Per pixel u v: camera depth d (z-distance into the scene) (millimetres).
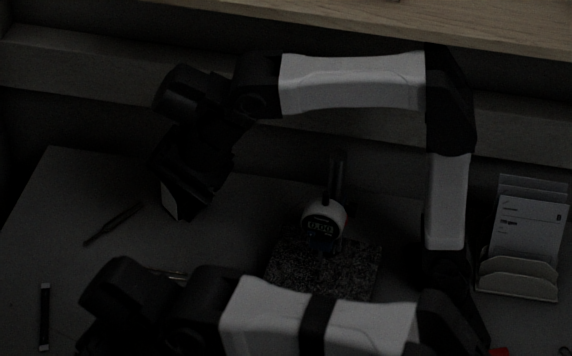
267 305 885
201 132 1196
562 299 1441
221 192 1544
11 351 1280
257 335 875
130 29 1488
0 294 1349
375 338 841
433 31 1138
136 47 1482
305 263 1396
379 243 1492
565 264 1496
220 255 1443
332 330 856
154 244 1447
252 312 880
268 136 1597
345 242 1435
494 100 1466
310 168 1632
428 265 1327
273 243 1471
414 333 865
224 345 888
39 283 1371
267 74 1148
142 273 937
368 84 1136
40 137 1657
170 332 895
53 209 1482
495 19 1168
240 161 1640
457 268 1325
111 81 1490
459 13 1171
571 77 1452
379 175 1625
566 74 1450
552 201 1420
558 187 1433
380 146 1583
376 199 1566
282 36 1464
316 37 1458
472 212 1564
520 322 1400
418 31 1140
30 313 1330
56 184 1523
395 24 1139
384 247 1487
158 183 1546
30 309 1335
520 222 1416
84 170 1553
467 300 1402
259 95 1133
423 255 1314
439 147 1170
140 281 931
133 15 1470
